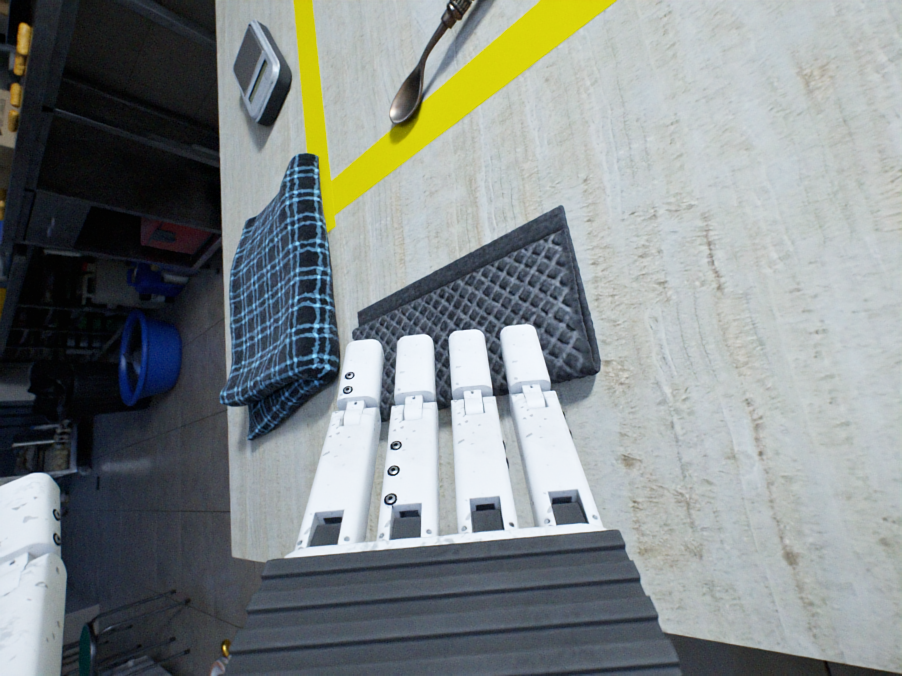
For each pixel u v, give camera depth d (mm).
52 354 4282
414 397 149
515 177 279
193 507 2580
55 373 2969
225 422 2350
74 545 5061
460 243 307
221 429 2380
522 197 274
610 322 230
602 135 241
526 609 75
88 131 1831
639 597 75
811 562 169
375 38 396
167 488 2931
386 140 374
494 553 85
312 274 392
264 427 461
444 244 318
